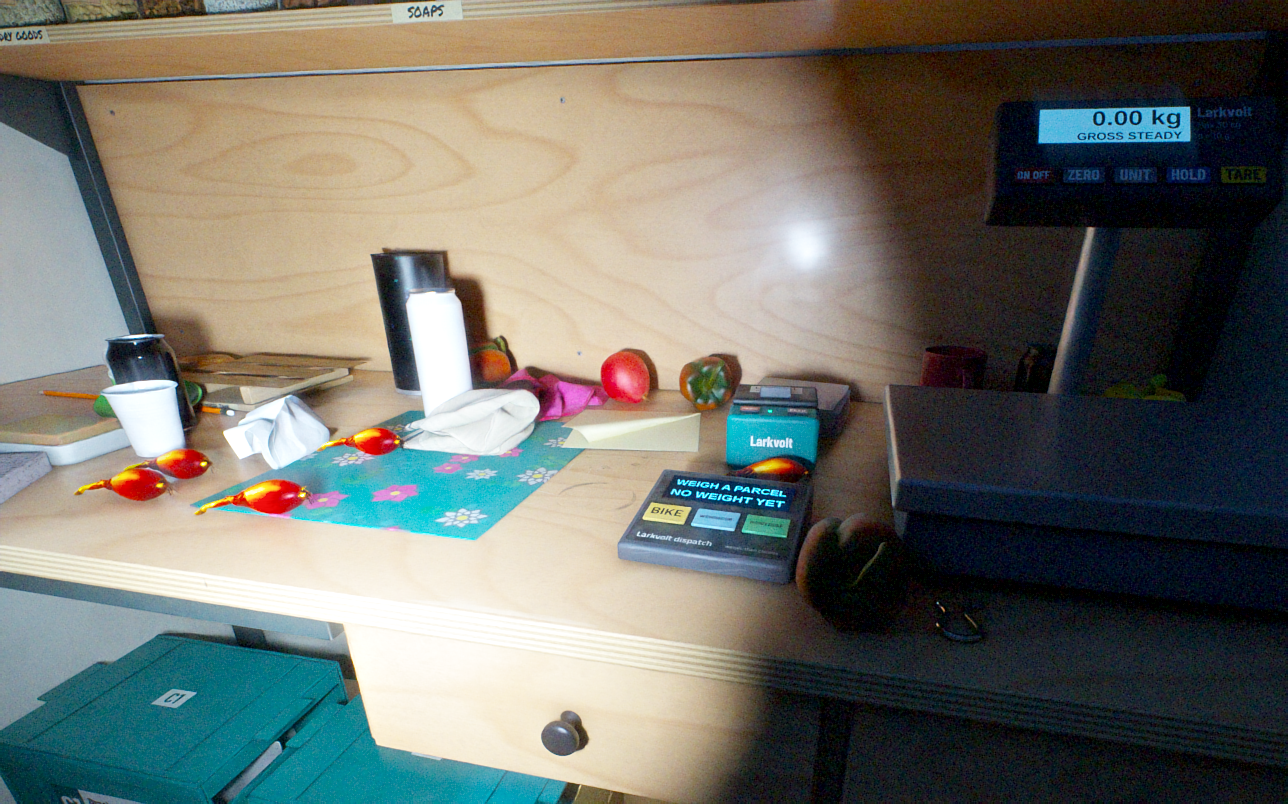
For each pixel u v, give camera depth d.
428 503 0.645
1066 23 0.701
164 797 0.982
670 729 0.505
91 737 1.036
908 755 0.463
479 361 1.007
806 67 0.853
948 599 0.494
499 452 0.770
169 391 0.756
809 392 0.784
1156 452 0.518
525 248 1.034
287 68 0.959
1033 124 0.615
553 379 1.052
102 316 1.250
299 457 0.747
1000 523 0.472
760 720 0.481
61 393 1.007
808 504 0.570
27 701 1.197
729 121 0.898
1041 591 0.505
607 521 0.615
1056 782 0.444
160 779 0.962
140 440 0.753
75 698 1.118
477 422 0.774
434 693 0.549
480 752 0.566
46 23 0.879
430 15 0.714
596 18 0.699
